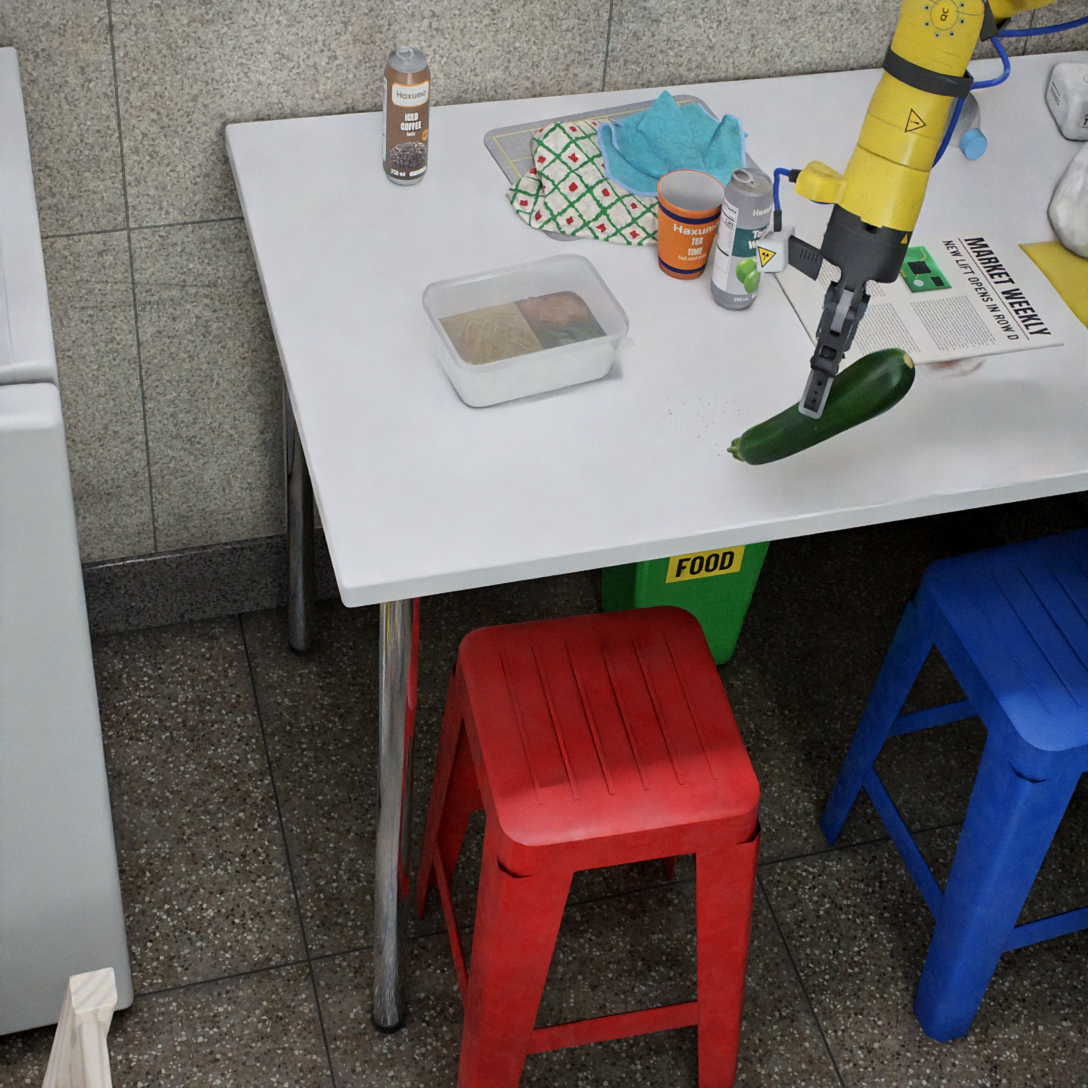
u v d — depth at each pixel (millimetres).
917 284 1986
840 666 2622
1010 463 1797
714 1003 2017
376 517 1665
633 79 2239
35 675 1722
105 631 2536
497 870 1826
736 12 2222
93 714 1779
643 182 2057
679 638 1994
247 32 2050
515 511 1687
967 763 2516
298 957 2208
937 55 1517
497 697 1911
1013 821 1994
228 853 2304
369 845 2332
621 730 1899
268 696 2489
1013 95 2296
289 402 2266
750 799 1850
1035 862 2047
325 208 1995
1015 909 2089
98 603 2500
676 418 1800
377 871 1969
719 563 2440
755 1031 2192
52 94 2028
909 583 2753
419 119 1986
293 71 2097
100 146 2084
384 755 1844
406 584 1619
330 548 1652
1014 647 2030
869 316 1938
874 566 2773
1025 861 2039
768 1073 2154
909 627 2142
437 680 2536
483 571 1638
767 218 1865
